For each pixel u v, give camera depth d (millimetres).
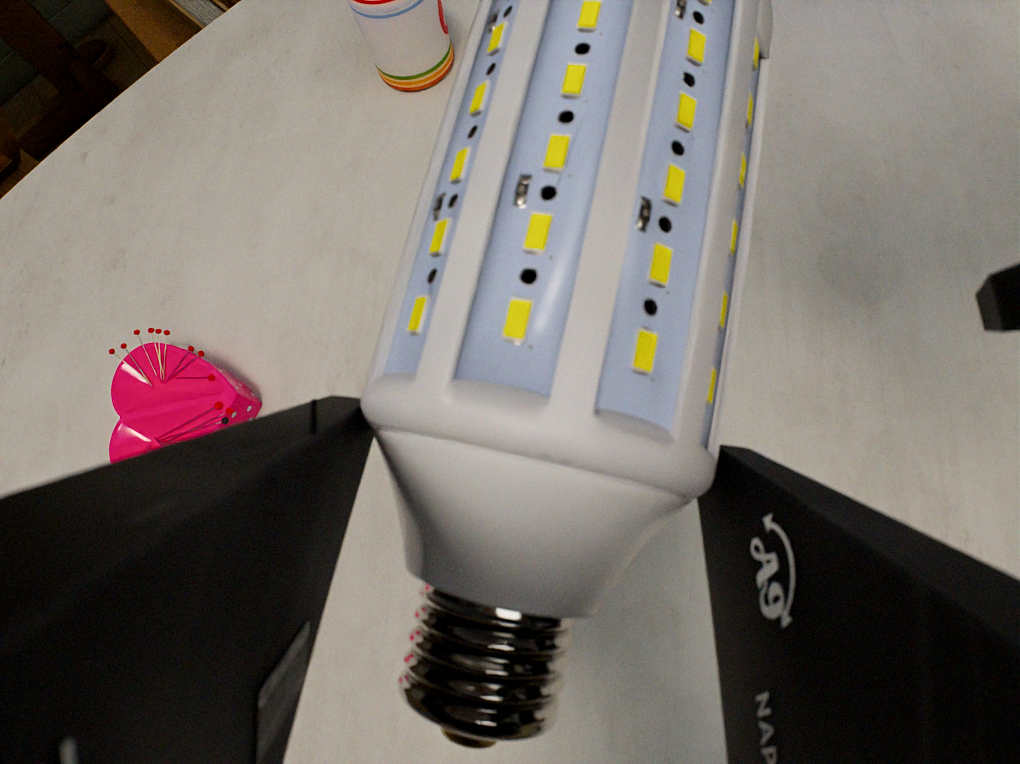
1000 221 296
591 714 249
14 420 323
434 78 353
